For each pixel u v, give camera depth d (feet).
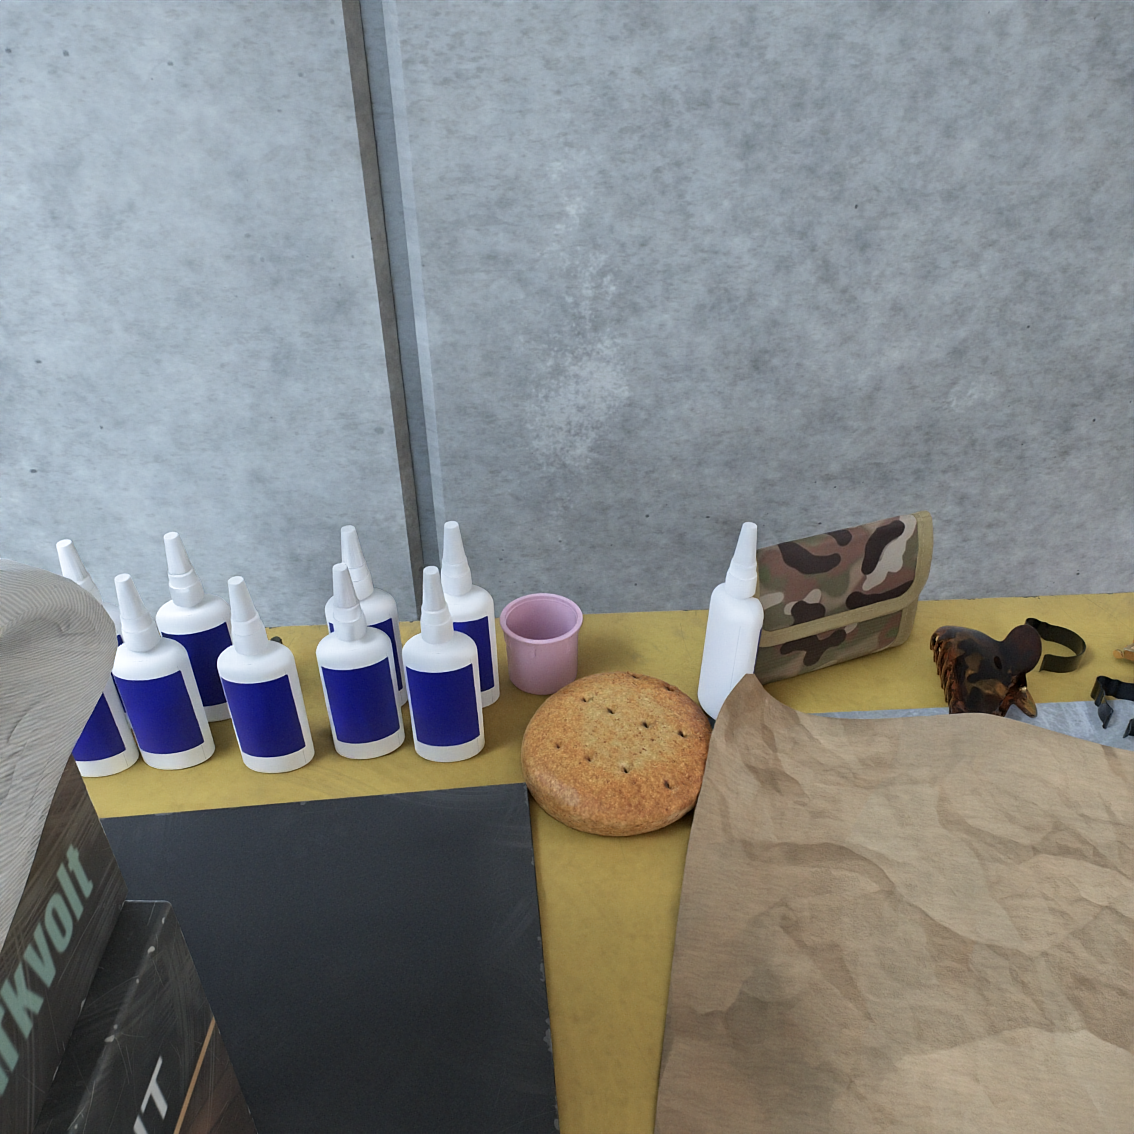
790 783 1.767
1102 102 2.757
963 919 1.532
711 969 1.467
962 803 1.722
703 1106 1.303
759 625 1.778
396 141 2.759
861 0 2.586
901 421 3.290
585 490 3.379
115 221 2.805
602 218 2.868
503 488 3.358
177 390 3.101
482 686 1.916
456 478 3.328
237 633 1.651
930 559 1.933
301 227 2.840
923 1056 1.353
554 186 2.811
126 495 3.302
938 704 1.943
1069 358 3.191
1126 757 1.792
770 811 1.710
